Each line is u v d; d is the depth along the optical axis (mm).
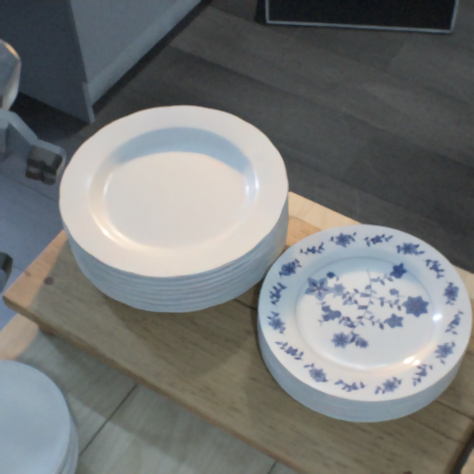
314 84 2289
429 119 2199
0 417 832
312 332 810
